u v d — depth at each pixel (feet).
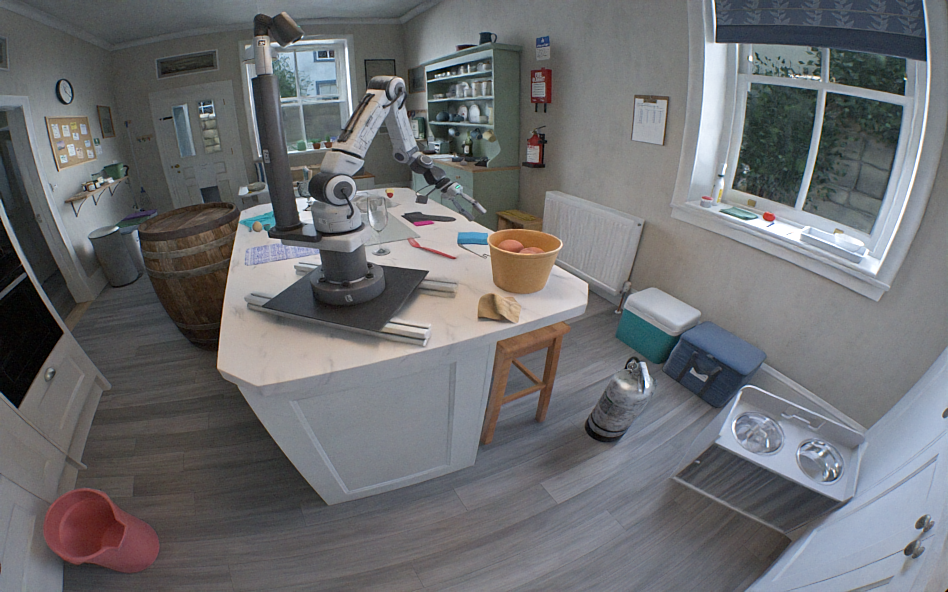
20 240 8.053
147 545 2.214
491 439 4.223
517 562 2.522
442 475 3.802
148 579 1.904
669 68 4.606
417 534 2.979
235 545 2.650
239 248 4.090
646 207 6.110
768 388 4.010
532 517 3.083
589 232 7.183
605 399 3.840
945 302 1.450
